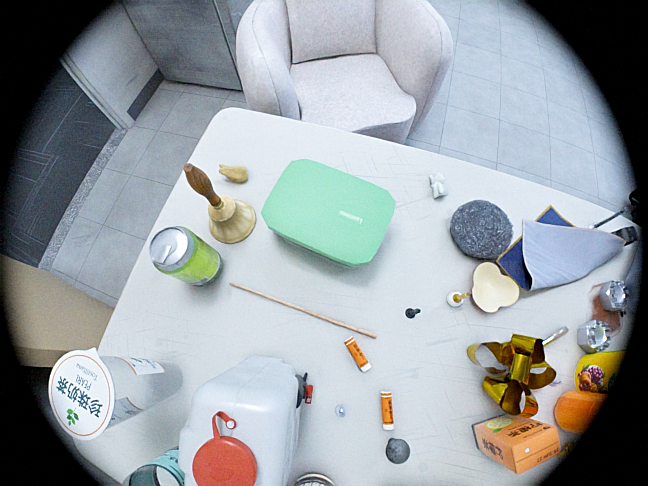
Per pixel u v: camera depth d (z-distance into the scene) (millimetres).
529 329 400
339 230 390
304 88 1132
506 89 1494
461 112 1443
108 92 1280
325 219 396
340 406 377
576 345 387
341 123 1065
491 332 402
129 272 1234
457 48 1612
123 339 420
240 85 1466
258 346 410
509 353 361
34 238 1317
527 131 1395
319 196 408
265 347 410
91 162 1449
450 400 376
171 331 422
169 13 1118
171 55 1372
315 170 422
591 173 1305
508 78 1523
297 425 335
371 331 411
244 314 426
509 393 329
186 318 427
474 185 479
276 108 954
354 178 415
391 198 402
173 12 1109
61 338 552
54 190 1406
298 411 343
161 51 1358
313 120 1075
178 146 1444
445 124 1420
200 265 372
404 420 371
